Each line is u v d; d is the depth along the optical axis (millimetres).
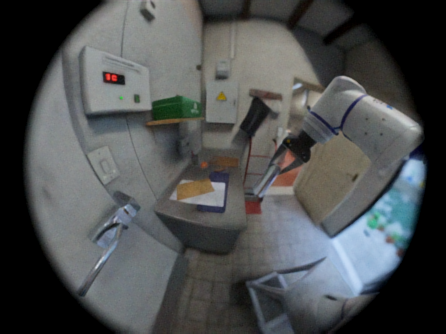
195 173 767
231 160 1017
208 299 370
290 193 1694
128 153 284
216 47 670
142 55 192
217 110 991
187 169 816
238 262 714
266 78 820
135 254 193
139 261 197
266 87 877
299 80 771
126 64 134
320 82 677
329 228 788
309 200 1225
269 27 446
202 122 1173
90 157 123
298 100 3631
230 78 872
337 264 375
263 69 768
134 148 314
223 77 871
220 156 1102
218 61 732
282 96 884
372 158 55
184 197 522
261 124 1069
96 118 132
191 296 374
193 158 840
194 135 1022
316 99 2452
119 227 141
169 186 616
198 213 438
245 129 1013
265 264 665
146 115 348
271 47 599
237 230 398
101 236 93
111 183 208
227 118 1028
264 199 1590
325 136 152
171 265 400
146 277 191
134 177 321
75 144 68
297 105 3789
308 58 558
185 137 796
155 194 465
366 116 51
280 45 560
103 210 131
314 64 576
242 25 479
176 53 380
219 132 1223
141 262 204
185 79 599
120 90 158
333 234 688
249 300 358
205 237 508
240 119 1114
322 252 591
